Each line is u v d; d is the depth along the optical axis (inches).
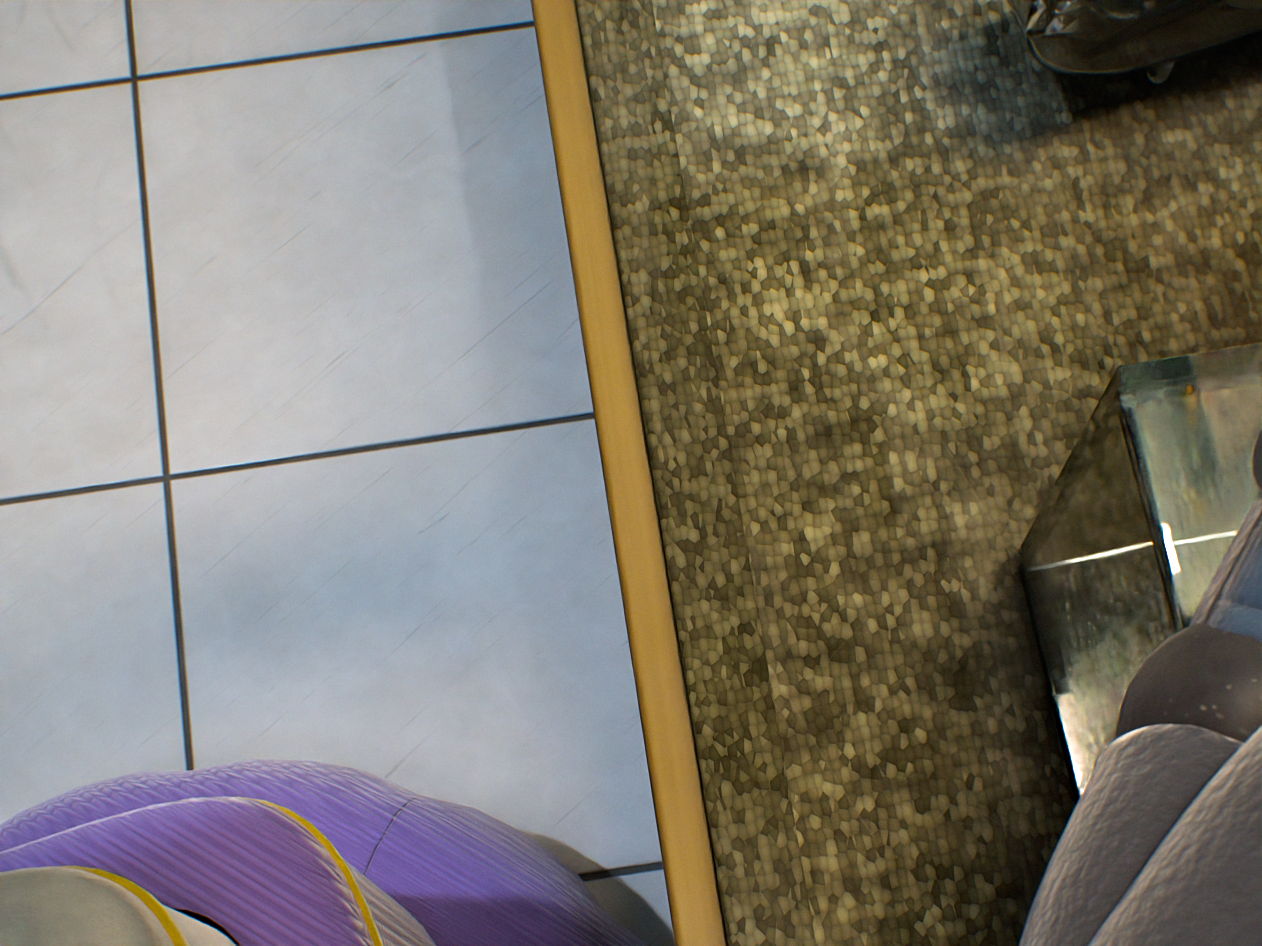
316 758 44.14
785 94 13.31
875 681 12.07
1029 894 11.67
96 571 45.51
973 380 12.67
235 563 45.54
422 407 46.69
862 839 11.77
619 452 12.71
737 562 12.31
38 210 48.33
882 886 11.69
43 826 36.81
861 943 11.59
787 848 11.77
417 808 37.51
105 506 45.99
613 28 13.48
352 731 44.32
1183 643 6.59
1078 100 13.28
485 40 49.69
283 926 25.03
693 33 13.45
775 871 11.73
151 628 45.09
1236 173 13.10
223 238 48.06
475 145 48.79
